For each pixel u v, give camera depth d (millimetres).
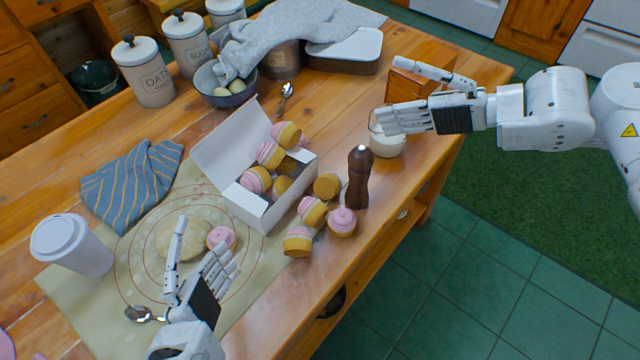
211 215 794
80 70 2239
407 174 850
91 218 798
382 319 1512
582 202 1825
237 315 663
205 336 436
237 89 994
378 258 1449
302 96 1025
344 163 874
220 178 728
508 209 1811
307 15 1266
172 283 483
